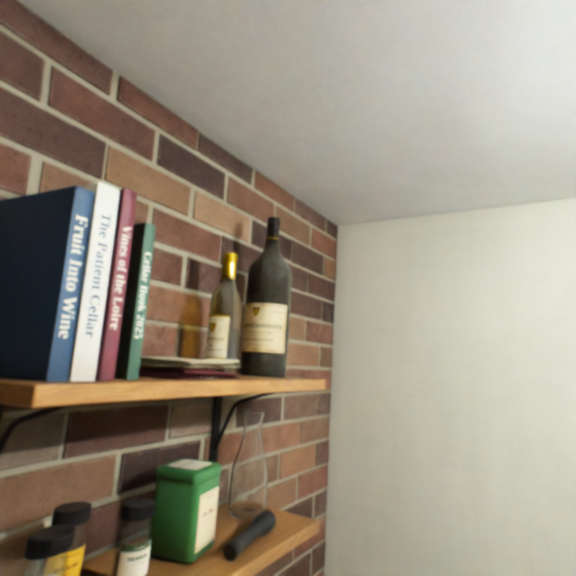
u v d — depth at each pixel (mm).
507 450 1222
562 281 1226
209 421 974
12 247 560
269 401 1176
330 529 1426
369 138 976
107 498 757
